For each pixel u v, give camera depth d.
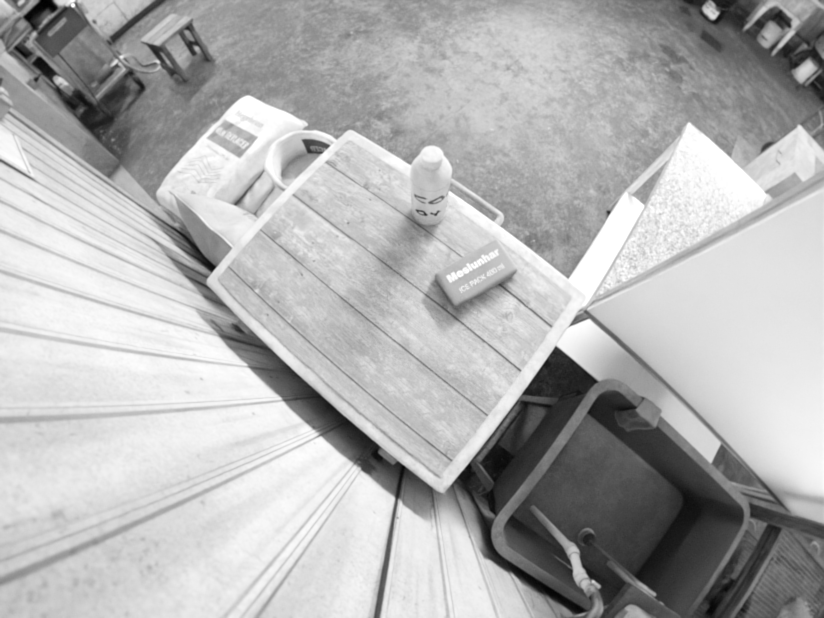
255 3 2.118
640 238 0.875
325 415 0.885
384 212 0.750
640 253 0.866
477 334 0.699
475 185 1.711
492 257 0.694
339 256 0.733
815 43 1.631
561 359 1.545
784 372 0.426
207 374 0.532
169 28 1.582
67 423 0.204
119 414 0.270
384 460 0.904
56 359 0.242
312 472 0.521
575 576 0.535
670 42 2.008
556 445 0.717
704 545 0.723
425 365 0.689
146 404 0.318
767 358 0.444
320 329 0.705
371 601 0.312
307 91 1.863
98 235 0.585
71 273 0.380
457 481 1.387
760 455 0.659
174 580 0.175
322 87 1.866
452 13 2.008
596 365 1.311
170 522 0.220
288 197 0.767
